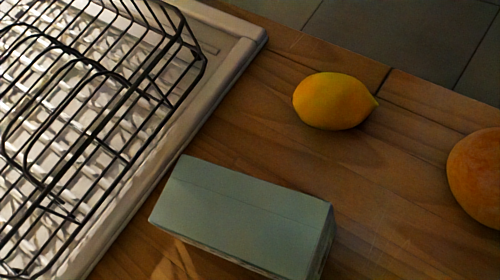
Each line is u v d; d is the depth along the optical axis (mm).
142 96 461
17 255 446
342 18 1644
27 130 518
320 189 415
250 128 463
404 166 406
